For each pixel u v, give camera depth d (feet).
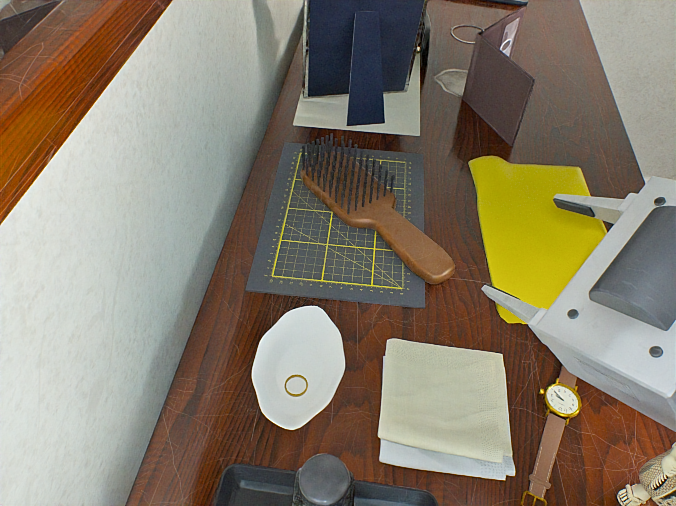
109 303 1.291
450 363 1.598
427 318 1.735
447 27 3.052
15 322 0.956
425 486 1.390
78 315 1.159
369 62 2.271
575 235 1.993
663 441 1.494
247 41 2.193
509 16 2.459
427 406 1.503
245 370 1.589
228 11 1.911
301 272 1.829
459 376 1.569
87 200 1.140
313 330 1.649
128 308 1.396
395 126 2.415
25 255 0.961
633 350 0.943
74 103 0.891
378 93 2.345
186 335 1.876
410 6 2.181
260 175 2.165
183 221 1.713
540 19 3.153
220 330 1.677
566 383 1.581
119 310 1.347
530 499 1.379
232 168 2.193
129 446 1.511
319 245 1.914
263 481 1.358
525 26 3.090
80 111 0.910
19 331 0.970
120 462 1.466
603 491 1.400
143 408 1.576
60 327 1.097
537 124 2.463
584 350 0.997
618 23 4.657
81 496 1.274
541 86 2.676
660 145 5.450
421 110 2.506
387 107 2.511
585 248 1.950
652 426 1.522
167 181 1.548
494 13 3.185
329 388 1.510
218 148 1.980
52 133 0.842
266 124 2.706
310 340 1.639
